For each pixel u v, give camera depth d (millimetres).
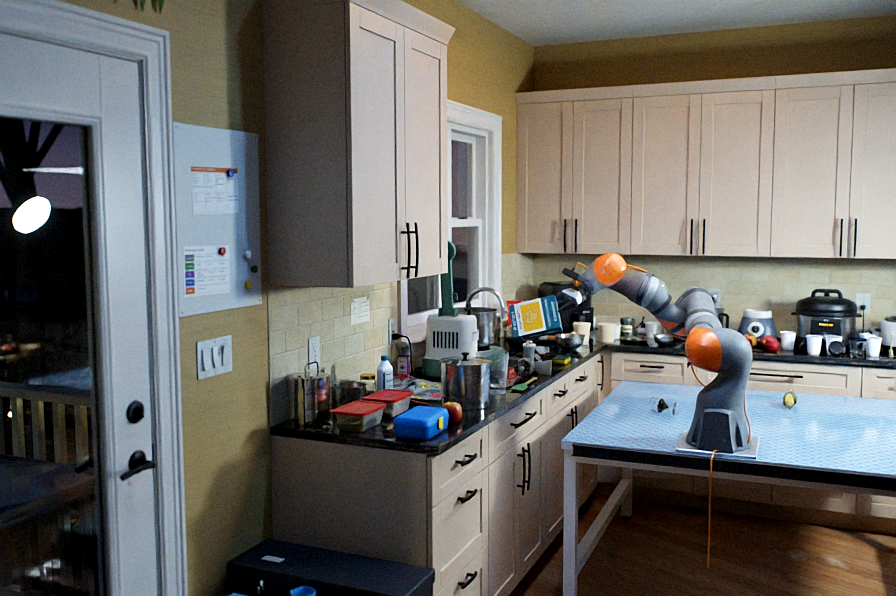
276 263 2821
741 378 3146
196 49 2475
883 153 4330
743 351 3131
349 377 3351
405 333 3779
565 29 4864
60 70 2038
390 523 2719
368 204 2797
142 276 2310
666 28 4847
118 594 2260
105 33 2142
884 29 4560
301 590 2464
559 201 5043
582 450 3260
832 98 4403
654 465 3195
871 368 4180
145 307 2324
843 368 4232
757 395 4133
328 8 2657
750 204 4611
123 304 2250
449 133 4245
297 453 2843
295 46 2718
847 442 3279
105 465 2214
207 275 2541
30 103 1964
